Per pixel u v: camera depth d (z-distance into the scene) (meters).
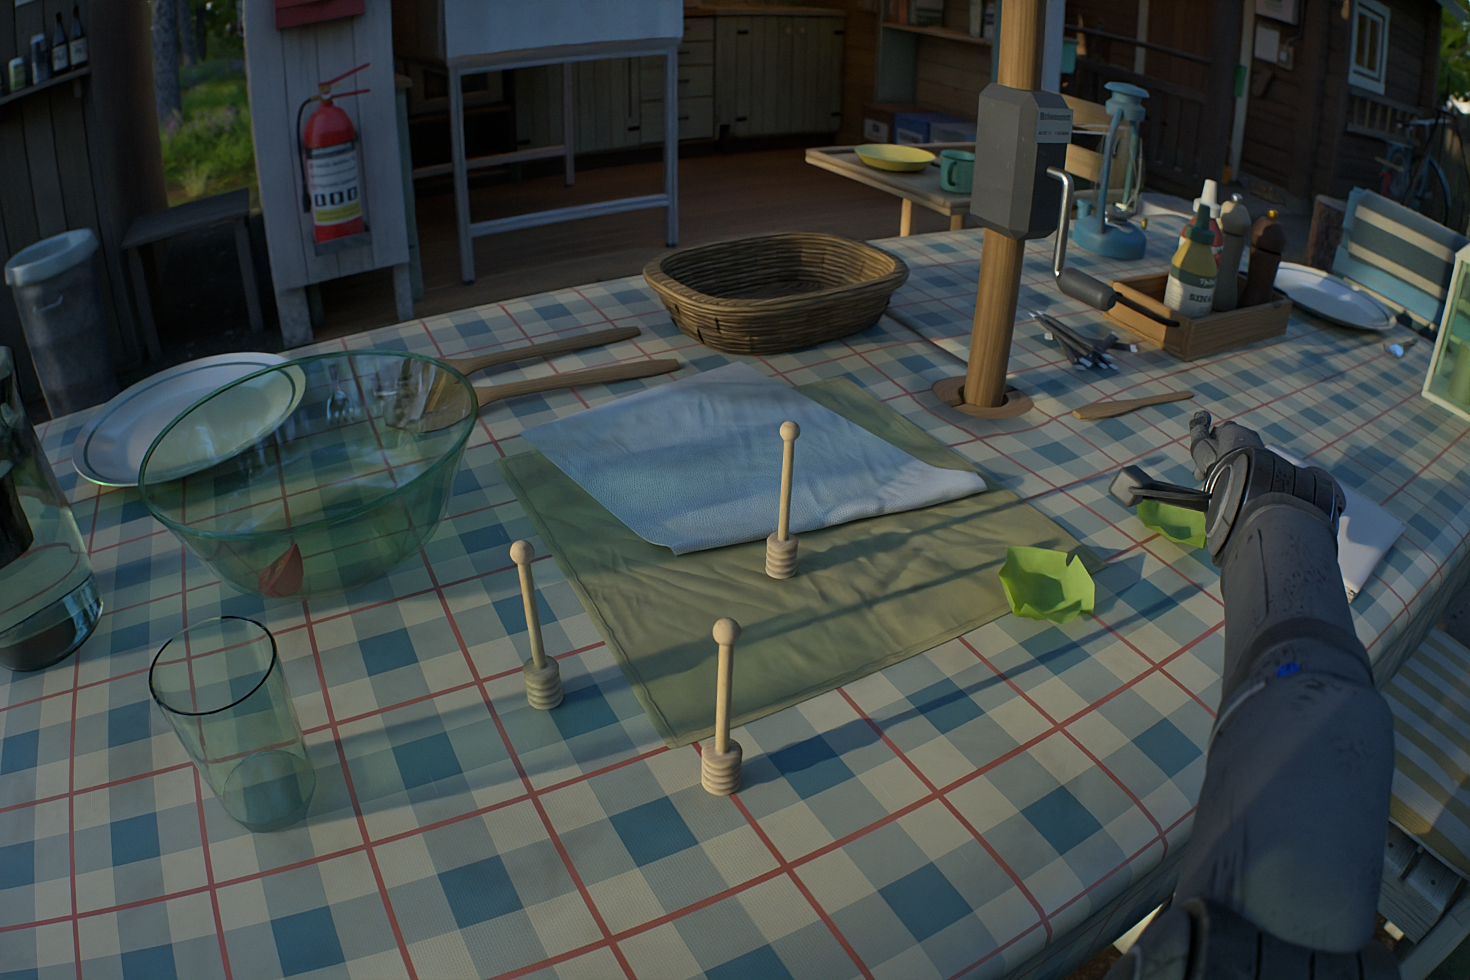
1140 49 5.993
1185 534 0.647
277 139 2.372
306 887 0.391
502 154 4.150
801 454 0.740
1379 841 0.180
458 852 0.420
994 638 0.556
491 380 0.857
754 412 0.799
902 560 0.625
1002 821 0.432
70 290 2.174
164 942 0.347
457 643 0.552
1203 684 0.507
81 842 0.388
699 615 0.577
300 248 2.583
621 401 0.817
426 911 0.387
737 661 0.542
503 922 0.385
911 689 0.520
